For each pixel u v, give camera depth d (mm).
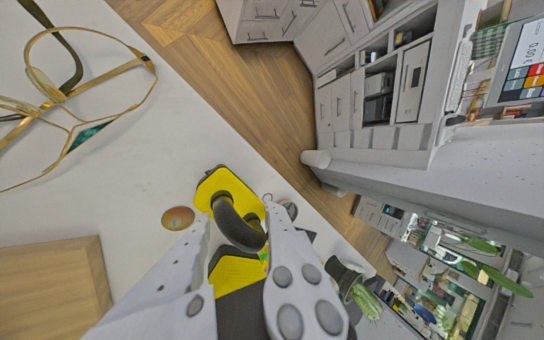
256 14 666
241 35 779
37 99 76
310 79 1269
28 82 73
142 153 107
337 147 1215
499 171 537
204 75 849
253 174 163
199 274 55
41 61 73
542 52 439
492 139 615
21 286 78
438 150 744
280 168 1333
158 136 110
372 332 491
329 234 292
